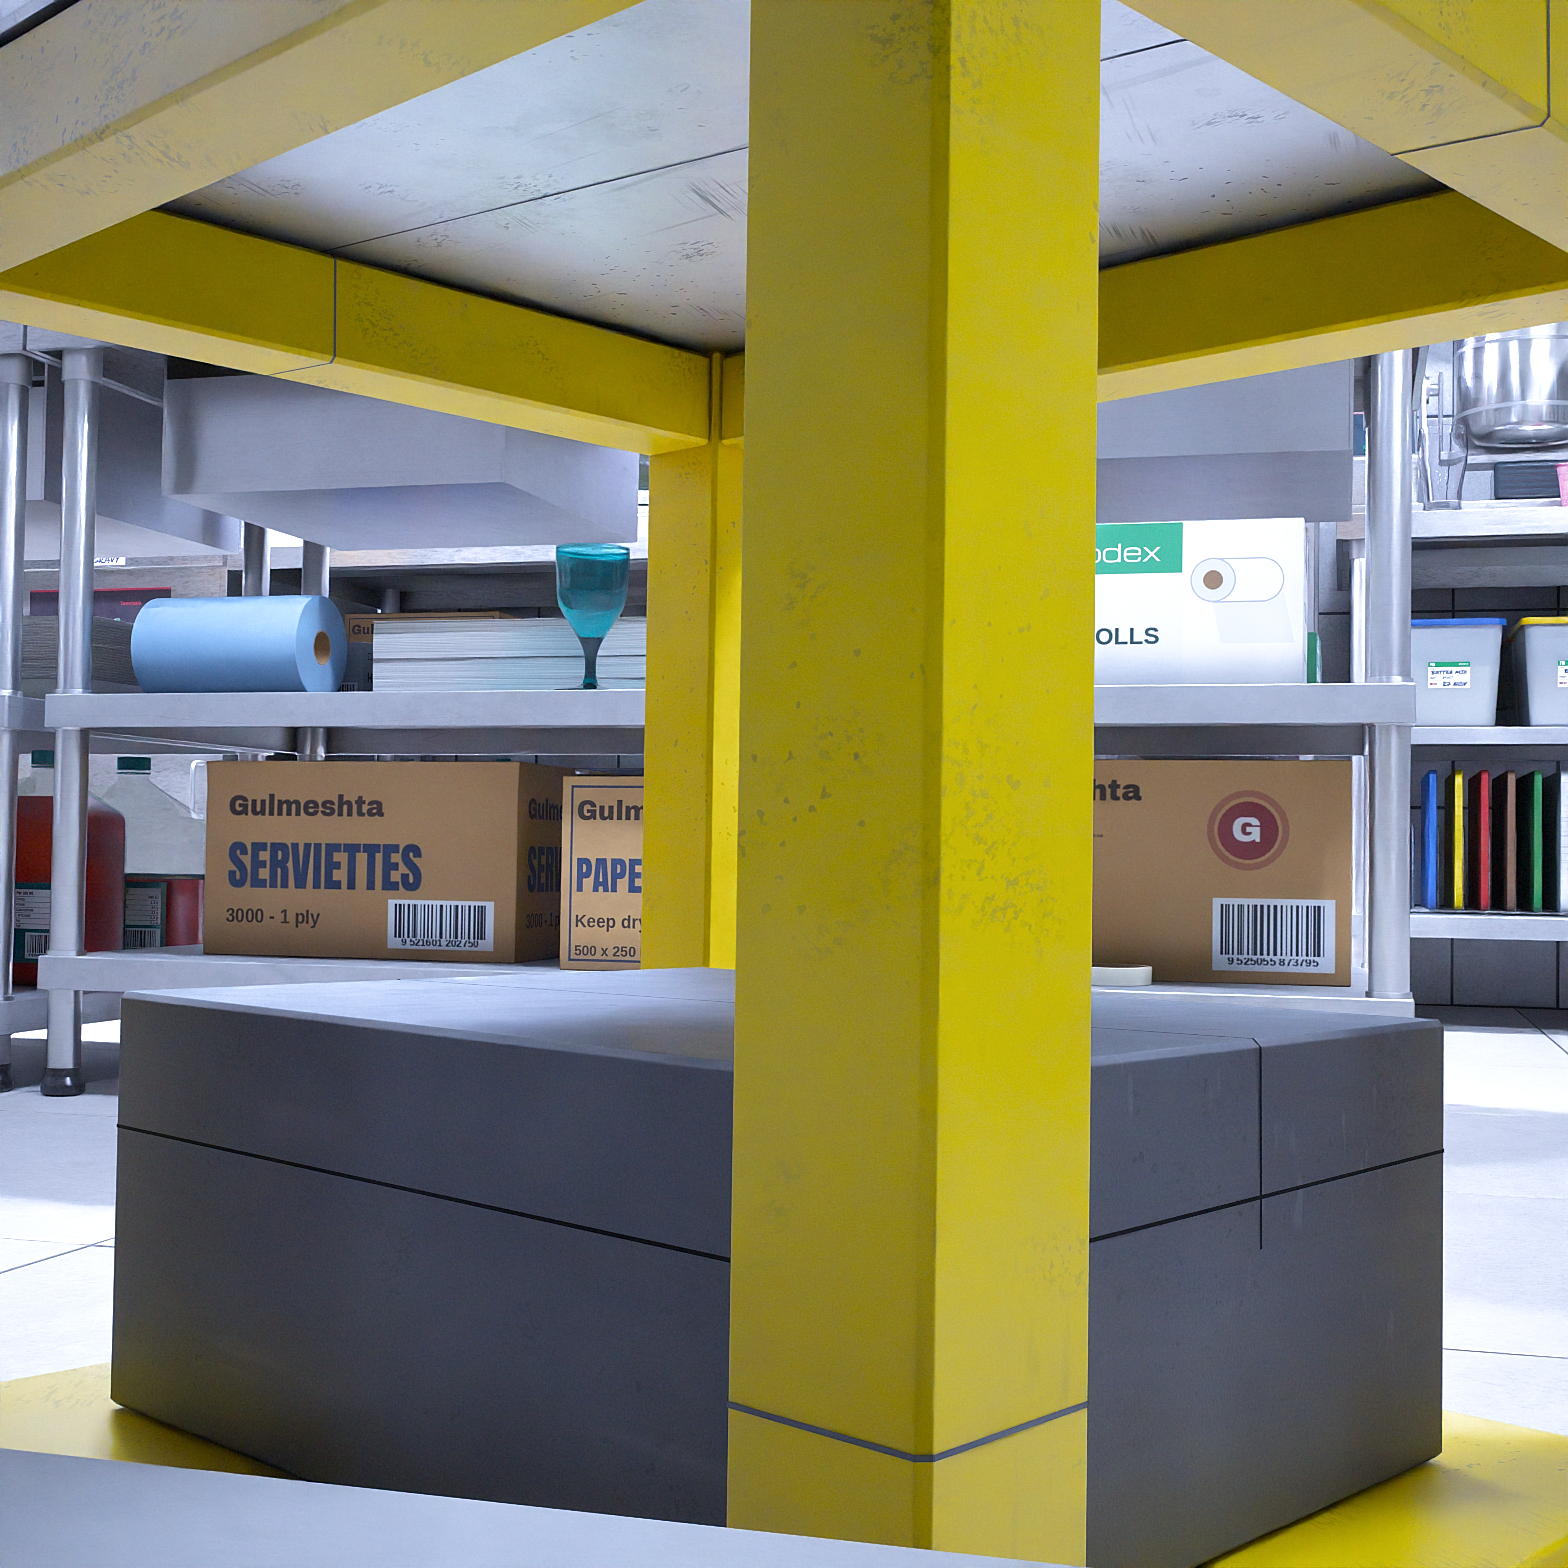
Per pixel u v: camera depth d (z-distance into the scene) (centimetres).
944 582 23.9
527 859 230.4
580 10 32.8
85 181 41.6
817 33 25.4
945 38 24.1
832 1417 24.4
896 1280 23.8
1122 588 202.8
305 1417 42.7
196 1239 46.0
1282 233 52.9
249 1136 44.6
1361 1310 43.1
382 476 234.4
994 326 24.6
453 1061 39.6
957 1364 23.8
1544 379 361.0
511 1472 37.9
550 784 237.2
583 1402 36.6
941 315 24.0
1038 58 25.4
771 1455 25.1
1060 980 25.4
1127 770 213.0
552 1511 18.9
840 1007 24.6
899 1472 23.6
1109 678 202.9
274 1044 44.1
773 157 25.9
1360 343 53.0
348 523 261.1
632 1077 35.9
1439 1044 45.9
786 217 25.7
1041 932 25.2
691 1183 34.8
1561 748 400.6
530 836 231.3
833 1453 24.4
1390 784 190.1
